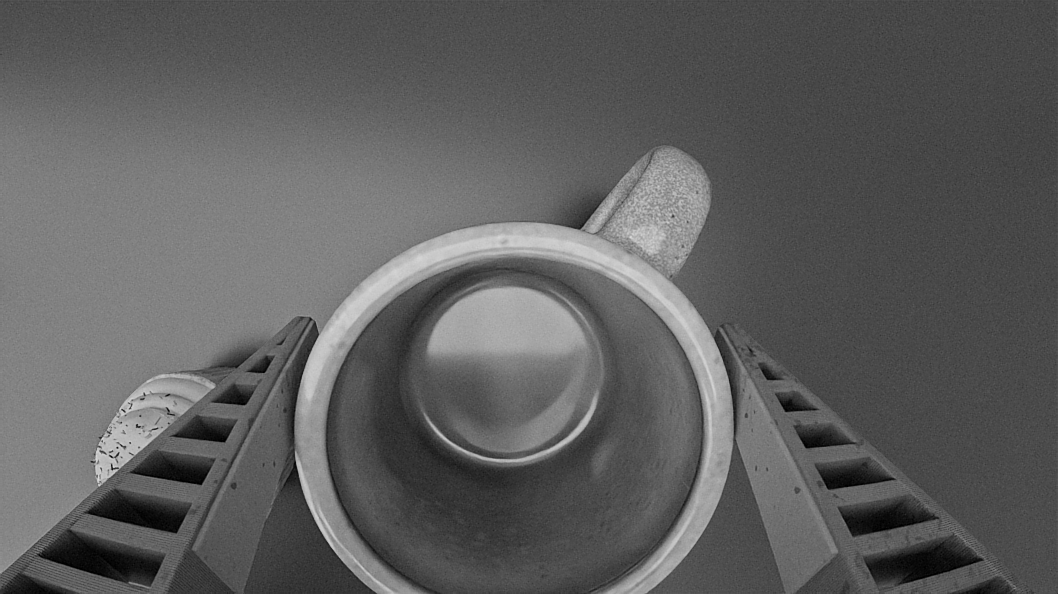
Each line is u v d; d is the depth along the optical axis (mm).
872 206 180
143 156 156
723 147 173
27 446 158
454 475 154
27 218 152
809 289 180
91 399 160
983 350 191
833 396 184
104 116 153
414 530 114
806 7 173
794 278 179
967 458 195
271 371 89
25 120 149
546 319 166
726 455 95
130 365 161
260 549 169
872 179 180
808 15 173
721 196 175
